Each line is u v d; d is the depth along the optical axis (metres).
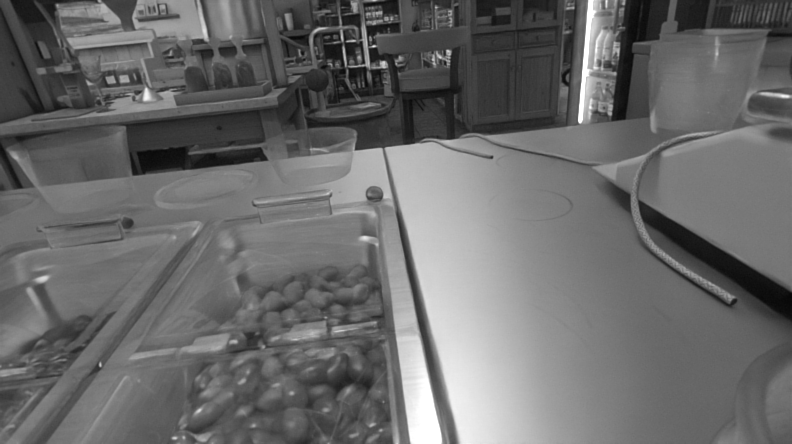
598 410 0.185
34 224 0.460
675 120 0.604
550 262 0.296
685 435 0.171
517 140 0.586
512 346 0.225
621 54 2.249
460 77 2.591
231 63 1.838
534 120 4.259
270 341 0.292
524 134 0.611
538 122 4.271
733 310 0.235
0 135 1.533
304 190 0.480
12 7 1.646
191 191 0.514
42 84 1.764
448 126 2.662
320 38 6.751
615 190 0.399
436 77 2.482
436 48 2.351
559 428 0.179
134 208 0.477
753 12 1.536
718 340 0.216
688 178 0.283
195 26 6.893
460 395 0.199
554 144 0.552
